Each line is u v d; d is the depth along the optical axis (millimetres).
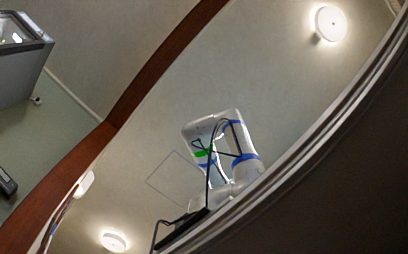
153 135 2440
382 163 436
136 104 1939
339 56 2117
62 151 1619
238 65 2186
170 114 2359
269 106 2324
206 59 2169
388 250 606
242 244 511
